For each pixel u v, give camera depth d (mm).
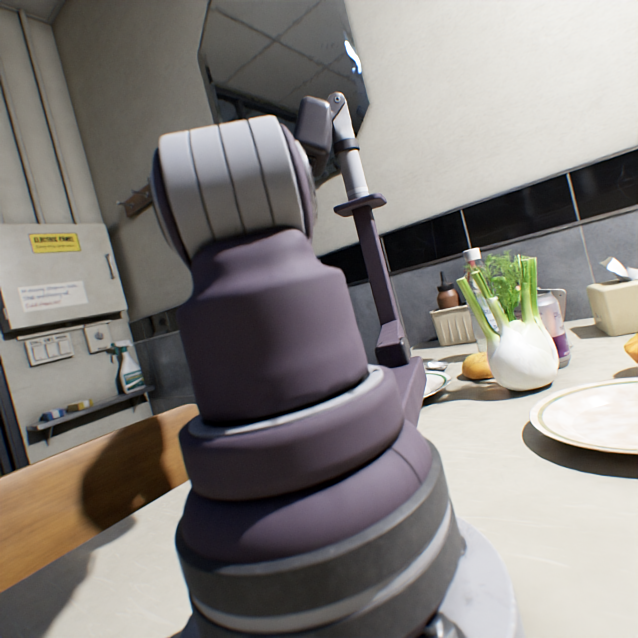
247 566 143
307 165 187
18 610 343
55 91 2119
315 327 167
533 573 243
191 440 167
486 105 986
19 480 583
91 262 1985
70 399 1909
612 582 224
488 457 399
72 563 400
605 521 271
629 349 495
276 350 160
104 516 645
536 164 945
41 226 1843
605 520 272
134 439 709
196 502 172
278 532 144
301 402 161
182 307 173
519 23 918
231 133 174
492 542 279
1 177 1859
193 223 168
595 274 906
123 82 1860
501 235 1008
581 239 911
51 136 2062
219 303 160
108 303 2012
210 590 149
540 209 948
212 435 162
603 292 711
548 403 452
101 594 335
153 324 2042
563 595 223
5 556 543
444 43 1019
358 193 510
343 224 1286
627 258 867
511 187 984
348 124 512
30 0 1993
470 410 537
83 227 1986
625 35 816
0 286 1682
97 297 1976
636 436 360
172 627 276
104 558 394
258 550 143
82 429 1925
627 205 852
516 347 537
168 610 294
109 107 1963
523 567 250
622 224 863
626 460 335
